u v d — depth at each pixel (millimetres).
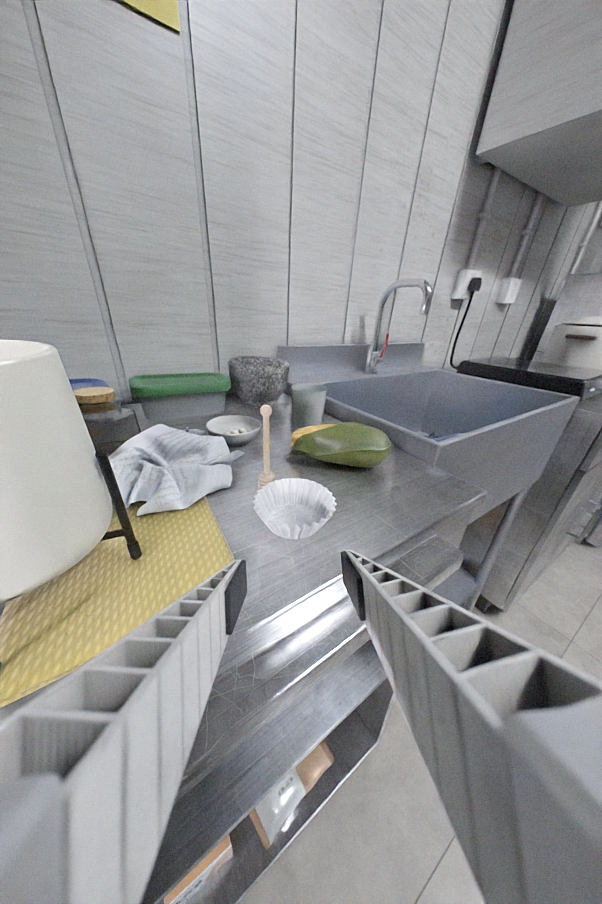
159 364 608
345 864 616
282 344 750
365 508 331
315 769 650
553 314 1379
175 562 245
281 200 619
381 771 733
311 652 221
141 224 511
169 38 453
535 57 712
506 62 753
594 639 1069
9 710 160
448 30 684
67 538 180
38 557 169
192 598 89
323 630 236
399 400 973
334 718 515
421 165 778
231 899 523
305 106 582
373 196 735
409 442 473
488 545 1036
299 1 520
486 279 1138
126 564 241
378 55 621
